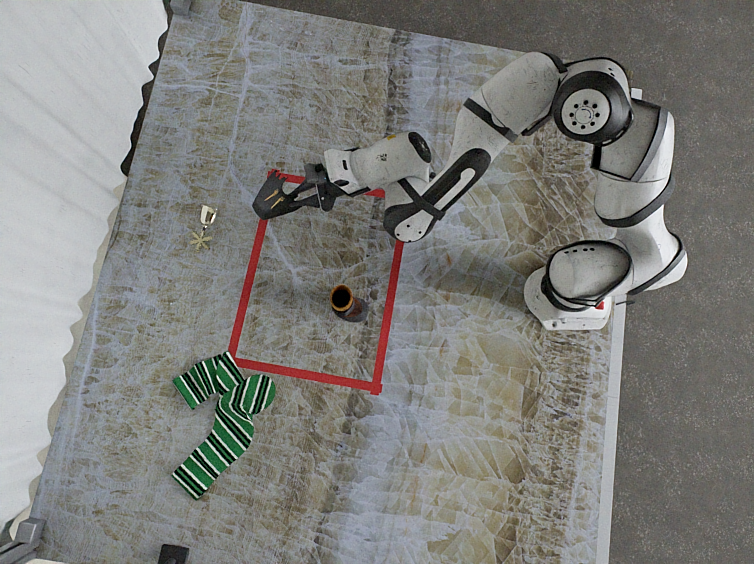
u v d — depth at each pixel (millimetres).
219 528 1168
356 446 1216
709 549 1966
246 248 1298
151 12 1325
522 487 1215
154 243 1290
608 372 1277
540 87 836
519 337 1284
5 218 950
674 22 2415
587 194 1368
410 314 1284
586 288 935
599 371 1277
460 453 1224
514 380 1263
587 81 758
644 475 2008
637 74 2353
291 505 1184
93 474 1179
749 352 2122
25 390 1081
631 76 1443
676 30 2407
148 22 1333
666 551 1957
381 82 1405
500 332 1285
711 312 2148
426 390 1249
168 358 1236
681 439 2041
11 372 1038
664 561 1950
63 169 1074
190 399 1196
